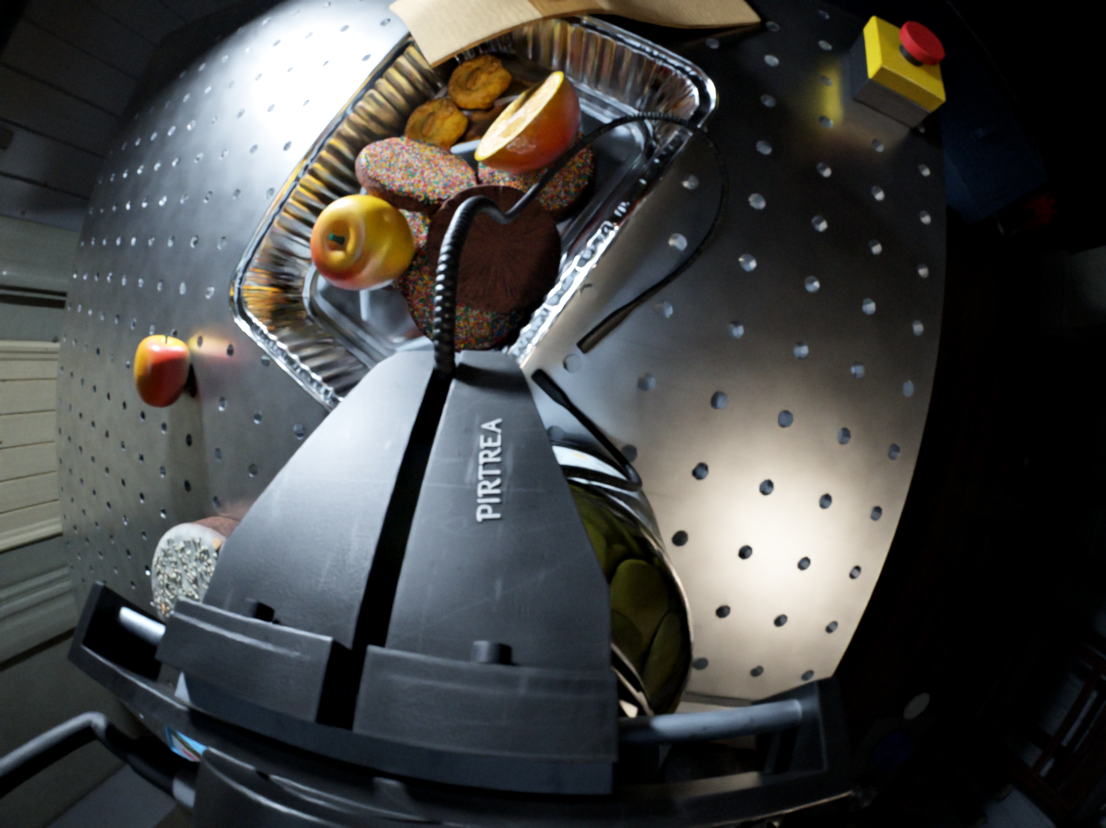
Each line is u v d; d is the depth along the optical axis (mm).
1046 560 787
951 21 738
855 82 238
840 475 277
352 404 91
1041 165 622
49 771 310
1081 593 727
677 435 288
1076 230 759
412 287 264
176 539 289
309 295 308
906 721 979
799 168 262
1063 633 545
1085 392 649
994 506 905
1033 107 724
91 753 480
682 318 282
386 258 223
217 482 333
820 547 283
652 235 279
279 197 250
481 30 211
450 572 66
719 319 279
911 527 947
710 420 285
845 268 265
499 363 101
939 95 190
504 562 68
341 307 305
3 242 282
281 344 260
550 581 66
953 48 628
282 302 290
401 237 229
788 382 277
